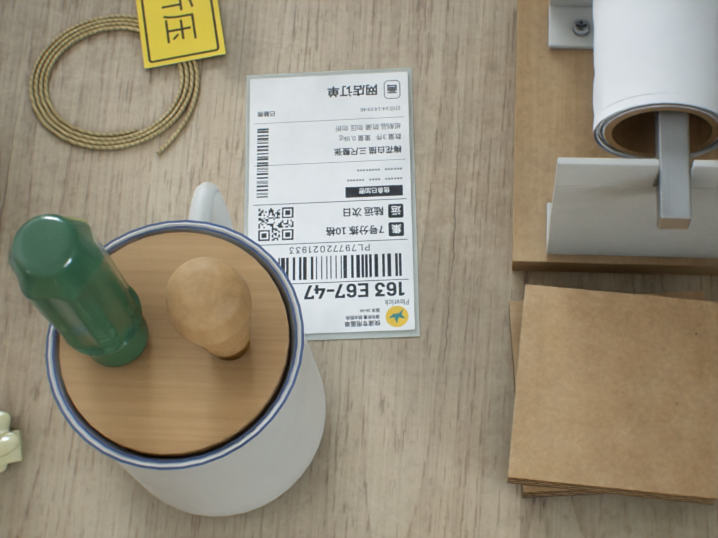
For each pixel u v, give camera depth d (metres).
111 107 0.692
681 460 0.587
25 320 0.655
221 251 0.539
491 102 0.679
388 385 0.632
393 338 0.640
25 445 0.634
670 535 0.600
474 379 0.631
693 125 0.594
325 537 0.610
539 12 0.681
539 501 0.609
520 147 0.656
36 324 0.654
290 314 0.532
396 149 0.672
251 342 0.525
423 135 0.675
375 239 0.657
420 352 0.637
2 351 0.650
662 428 0.592
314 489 0.618
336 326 0.643
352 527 0.611
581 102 0.663
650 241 0.616
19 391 0.643
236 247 0.539
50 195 0.677
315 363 0.597
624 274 0.643
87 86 0.697
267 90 0.688
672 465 0.586
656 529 0.602
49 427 0.636
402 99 0.681
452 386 0.630
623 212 0.588
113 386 0.523
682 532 0.600
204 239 0.541
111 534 0.617
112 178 0.678
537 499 0.610
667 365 0.602
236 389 0.519
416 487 0.615
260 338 0.525
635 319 0.610
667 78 0.558
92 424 0.518
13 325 0.655
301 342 0.525
